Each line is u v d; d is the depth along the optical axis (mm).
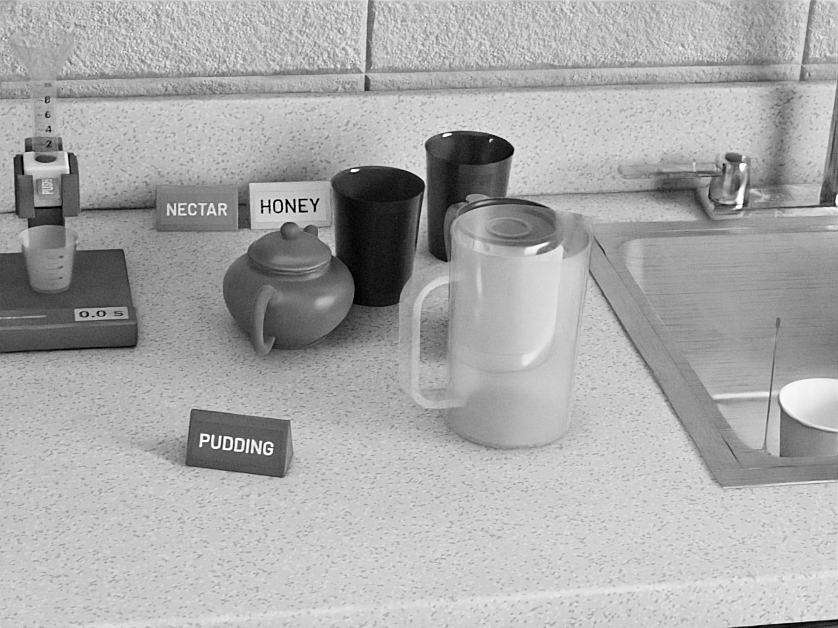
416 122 1834
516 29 1835
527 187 1884
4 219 1788
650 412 1539
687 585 1340
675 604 1345
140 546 1346
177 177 1813
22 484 1407
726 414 1868
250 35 1789
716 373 1883
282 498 1407
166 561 1332
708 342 1868
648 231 1827
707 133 1895
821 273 1864
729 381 1889
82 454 1445
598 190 1900
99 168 1795
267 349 1562
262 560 1339
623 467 1466
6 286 1642
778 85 1892
